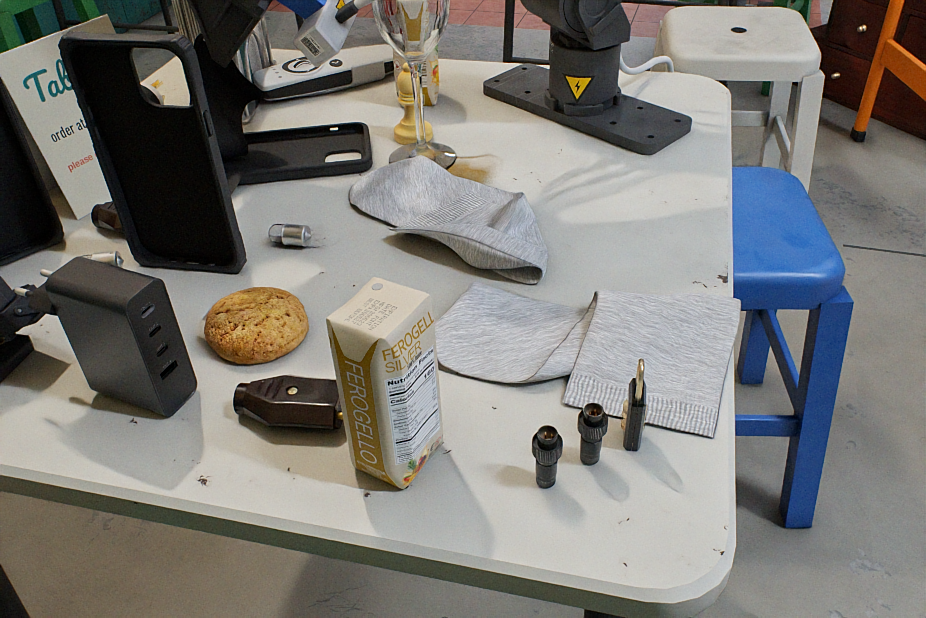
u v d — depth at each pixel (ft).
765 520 4.100
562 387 1.551
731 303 1.650
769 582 3.829
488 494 1.360
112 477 1.421
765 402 4.738
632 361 1.566
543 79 2.596
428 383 1.300
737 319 1.625
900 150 7.000
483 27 9.723
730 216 2.008
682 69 5.124
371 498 1.363
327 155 2.319
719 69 5.072
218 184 1.729
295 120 2.511
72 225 2.080
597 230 1.968
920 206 6.300
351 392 1.259
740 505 4.178
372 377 1.209
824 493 4.216
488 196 2.088
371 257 1.916
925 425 4.552
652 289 1.778
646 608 1.221
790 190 3.745
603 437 1.449
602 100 2.370
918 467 4.324
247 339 1.609
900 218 6.181
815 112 5.132
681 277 1.808
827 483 4.265
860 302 5.418
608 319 1.610
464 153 2.300
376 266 1.886
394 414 1.259
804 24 5.369
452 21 9.926
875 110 7.428
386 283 1.278
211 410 1.540
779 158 6.345
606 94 2.366
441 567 1.288
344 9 1.913
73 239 2.028
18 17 7.699
